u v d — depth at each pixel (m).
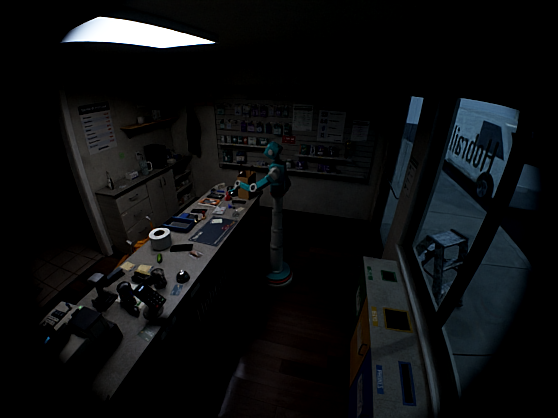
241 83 3.298
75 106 2.250
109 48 2.012
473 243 1.067
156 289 1.402
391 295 1.649
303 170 3.479
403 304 1.574
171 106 3.715
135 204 2.968
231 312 2.329
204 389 1.670
